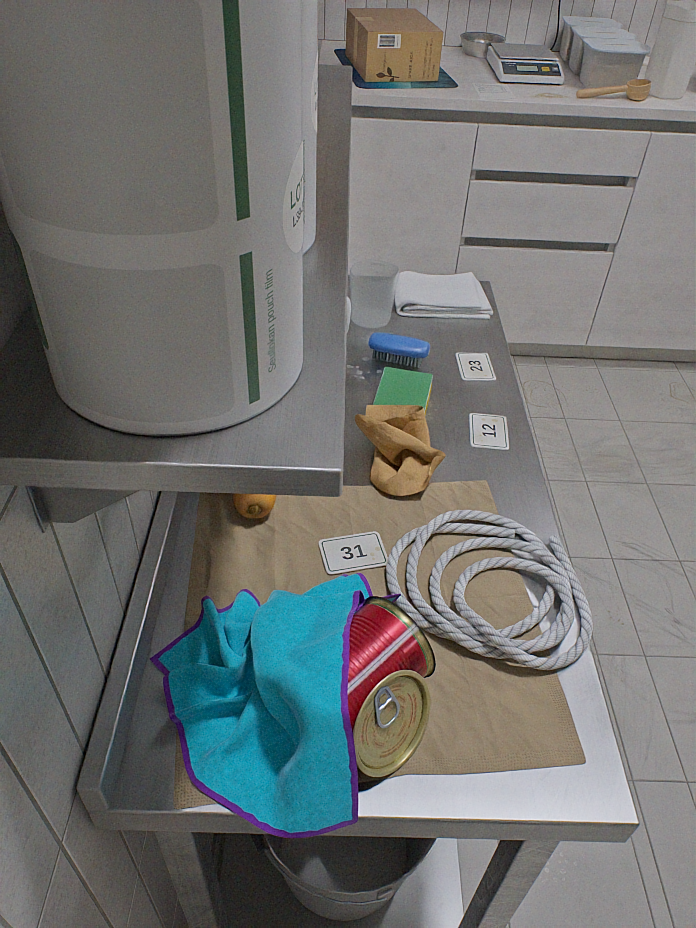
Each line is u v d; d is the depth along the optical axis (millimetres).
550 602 741
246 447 358
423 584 762
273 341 358
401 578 767
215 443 359
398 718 612
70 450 351
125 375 336
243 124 280
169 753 617
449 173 2132
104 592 622
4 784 440
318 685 573
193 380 341
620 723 1580
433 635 715
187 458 350
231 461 350
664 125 2083
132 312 313
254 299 332
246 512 800
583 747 637
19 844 466
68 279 308
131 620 667
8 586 437
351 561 778
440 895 1162
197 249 300
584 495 2109
